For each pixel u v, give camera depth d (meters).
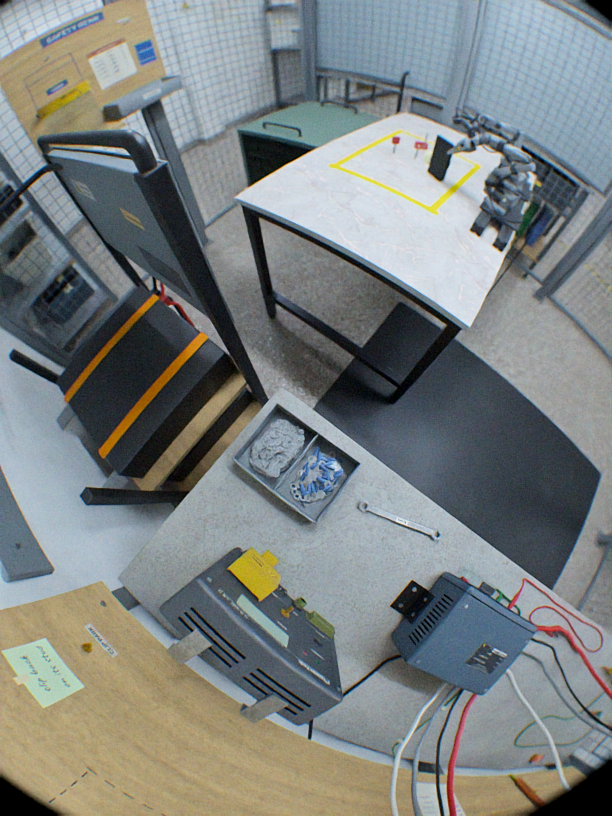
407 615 0.375
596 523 1.007
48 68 0.303
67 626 0.227
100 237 0.684
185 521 0.462
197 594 0.254
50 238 1.208
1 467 0.427
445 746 0.243
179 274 0.464
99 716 0.129
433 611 0.331
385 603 0.399
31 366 0.715
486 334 1.420
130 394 0.757
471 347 1.399
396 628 0.371
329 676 0.239
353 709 0.322
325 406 1.337
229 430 1.164
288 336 1.465
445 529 0.433
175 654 0.222
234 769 0.143
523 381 1.321
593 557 0.939
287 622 0.314
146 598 0.413
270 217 0.810
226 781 0.116
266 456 0.474
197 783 0.097
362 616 0.394
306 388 1.373
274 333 1.475
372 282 1.552
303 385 1.378
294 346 1.445
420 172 0.835
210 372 0.782
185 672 0.303
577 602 0.861
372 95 2.511
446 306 0.638
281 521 0.457
